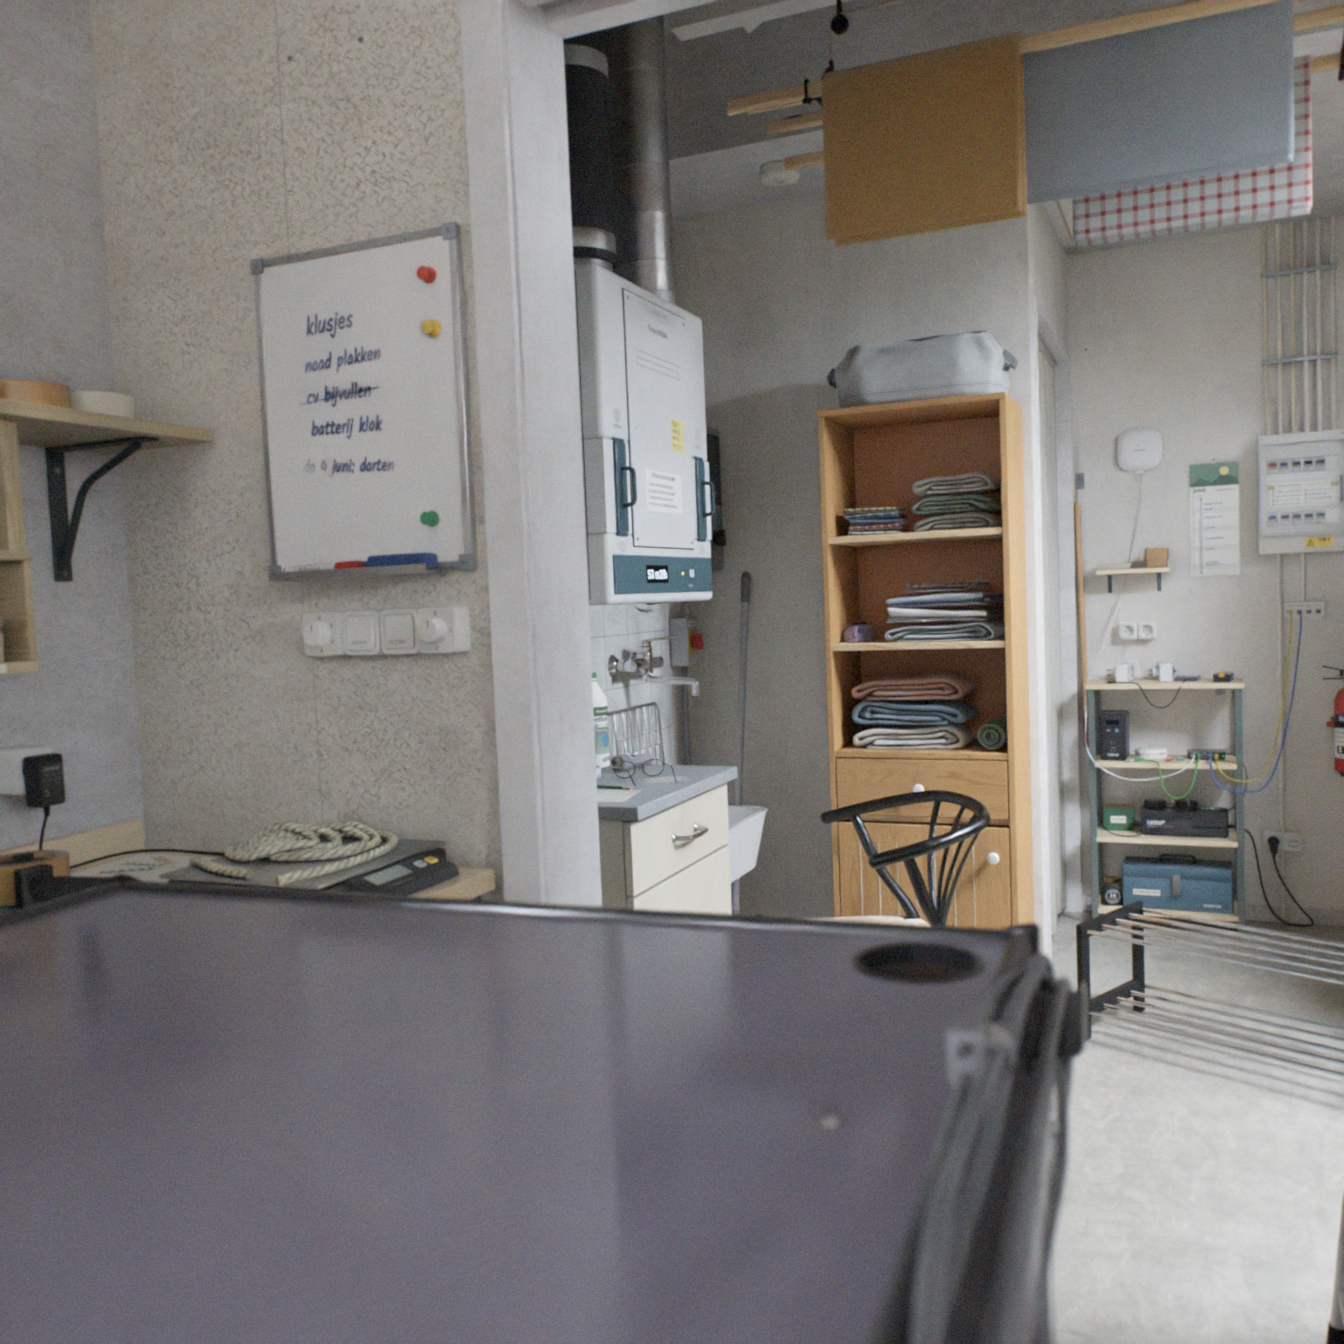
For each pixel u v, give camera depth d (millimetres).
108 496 1847
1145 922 4429
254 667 1792
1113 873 4581
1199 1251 2259
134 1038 577
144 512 1856
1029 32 2956
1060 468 4509
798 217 3702
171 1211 408
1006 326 3485
